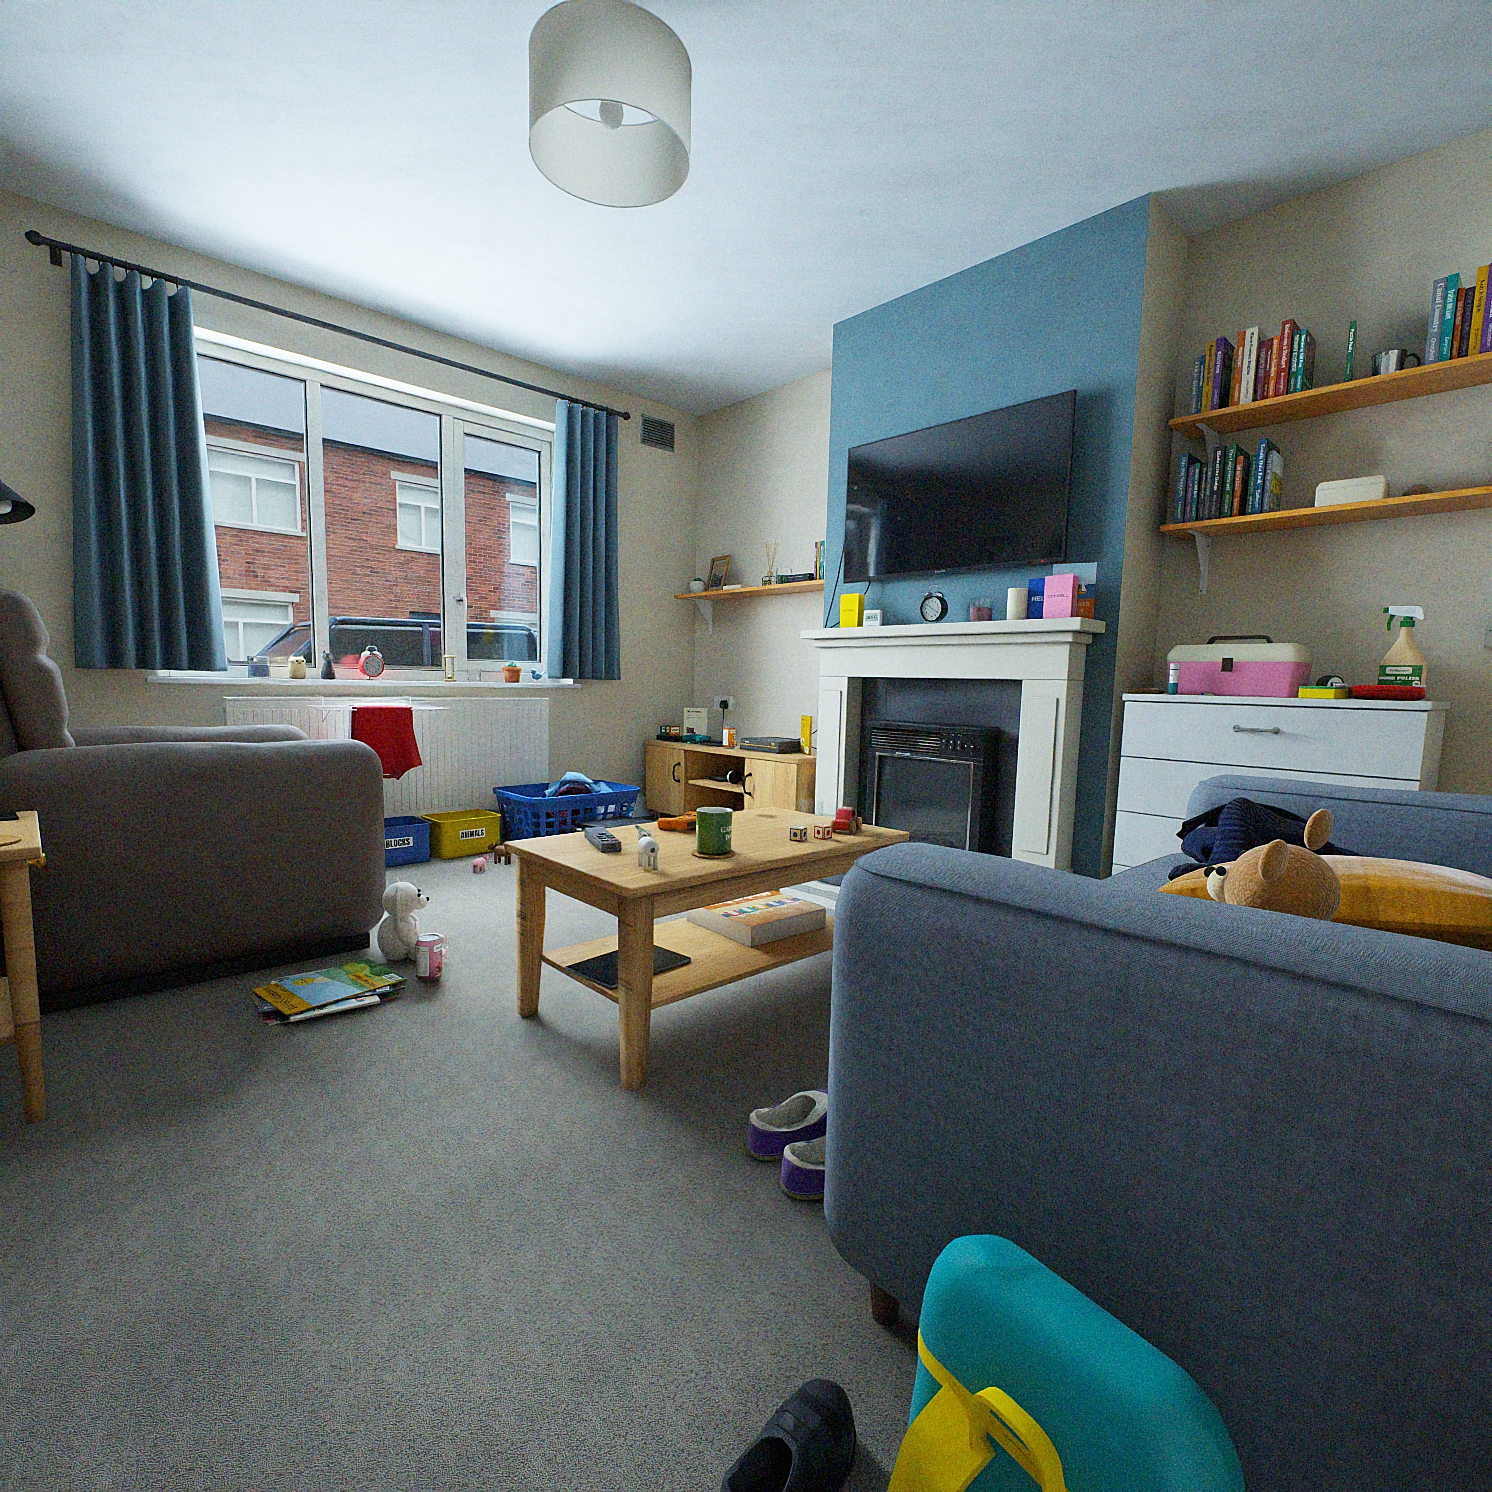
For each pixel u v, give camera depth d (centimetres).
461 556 382.4
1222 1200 63.5
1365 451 234.5
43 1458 79.1
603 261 290.0
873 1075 89.6
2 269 256.1
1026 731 268.4
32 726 183.1
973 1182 80.6
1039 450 265.1
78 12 184.9
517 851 177.3
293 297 312.8
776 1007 192.9
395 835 323.3
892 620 322.4
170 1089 148.9
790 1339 95.6
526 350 370.9
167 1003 187.0
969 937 79.7
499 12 182.1
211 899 194.2
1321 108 206.0
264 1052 164.2
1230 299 257.8
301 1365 90.4
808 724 372.8
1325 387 223.2
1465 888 87.8
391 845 322.5
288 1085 151.4
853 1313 99.8
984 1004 78.5
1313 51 187.8
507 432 392.6
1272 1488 62.0
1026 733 268.4
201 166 240.5
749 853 175.9
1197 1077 64.3
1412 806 155.5
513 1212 117.0
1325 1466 59.2
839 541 340.6
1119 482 253.7
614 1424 84.2
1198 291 264.5
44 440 266.8
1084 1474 51.0
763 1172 128.0
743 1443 82.4
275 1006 179.4
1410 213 224.1
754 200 251.1
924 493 299.2
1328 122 210.9
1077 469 263.4
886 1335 96.5
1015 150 224.8
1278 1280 60.9
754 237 272.0
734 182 242.2
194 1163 126.9
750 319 333.7
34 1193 118.8
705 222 263.8
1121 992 68.6
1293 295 245.3
